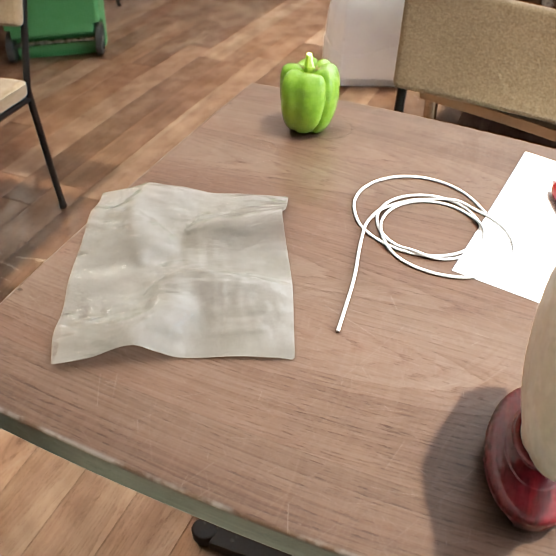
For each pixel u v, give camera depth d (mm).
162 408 504
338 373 537
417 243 677
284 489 452
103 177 2207
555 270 394
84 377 526
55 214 2032
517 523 412
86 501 1265
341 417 502
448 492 450
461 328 580
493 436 457
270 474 461
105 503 1264
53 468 1321
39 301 595
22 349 547
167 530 1225
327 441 484
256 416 501
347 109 917
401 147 835
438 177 780
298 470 464
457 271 642
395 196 744
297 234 683
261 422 497
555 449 343
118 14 3610
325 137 849
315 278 629
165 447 476
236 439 484
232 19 3527
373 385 528
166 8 3688
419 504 443
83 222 2001
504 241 683
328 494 449
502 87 1245
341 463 469
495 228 701
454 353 557
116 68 2960
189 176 767
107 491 1286
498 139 865
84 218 2017
